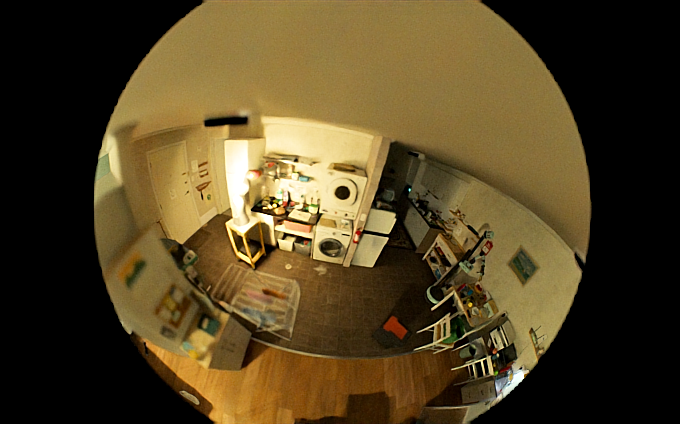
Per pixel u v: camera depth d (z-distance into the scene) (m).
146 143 0.610
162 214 1.254
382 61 0.124
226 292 1.548
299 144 2.218
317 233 2.358
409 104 0.265
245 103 0.495
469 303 1.306
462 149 0.487
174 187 1.506
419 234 3.445
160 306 0.265
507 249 1.285
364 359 1.213
